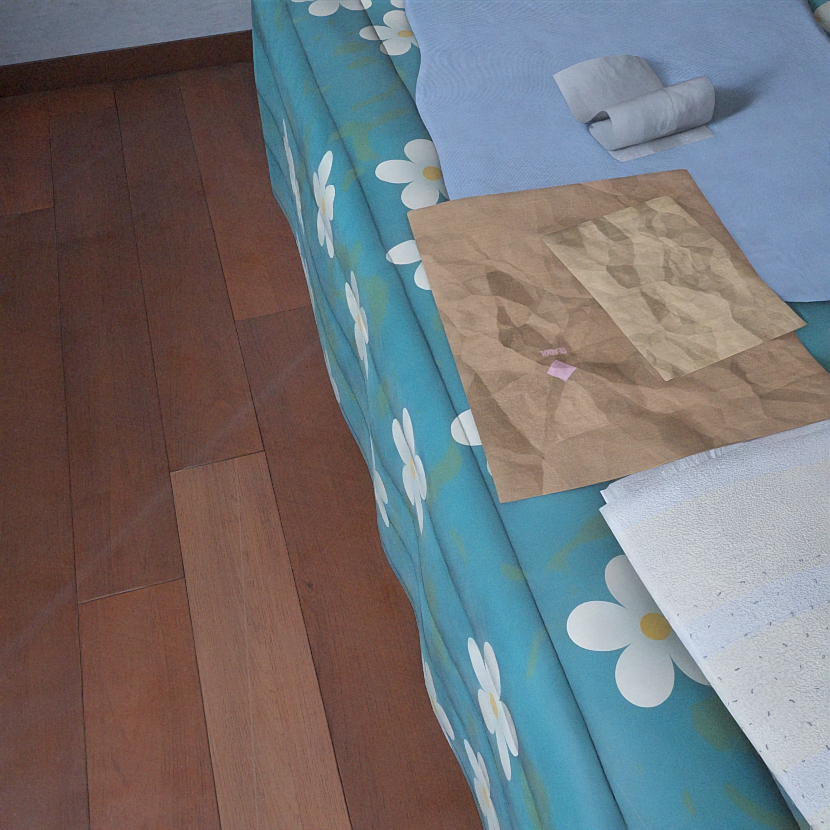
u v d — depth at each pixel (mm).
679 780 471
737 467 567
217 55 2034
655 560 533
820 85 890
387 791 1036
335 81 915
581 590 540
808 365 648
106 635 1162
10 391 1429
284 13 1009
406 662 1135
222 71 2037
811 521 543
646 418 620
